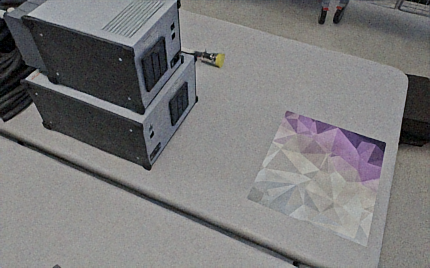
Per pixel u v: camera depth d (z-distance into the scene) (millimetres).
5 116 1010
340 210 854
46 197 867
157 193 881
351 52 2435
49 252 782
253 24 2632
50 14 732
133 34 697
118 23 720
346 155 958
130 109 813
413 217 1658
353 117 1047
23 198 865
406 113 1814
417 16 2726
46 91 856
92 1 766
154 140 884
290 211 851
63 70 806
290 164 937
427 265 1517
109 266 764
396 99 1097
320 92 1113
